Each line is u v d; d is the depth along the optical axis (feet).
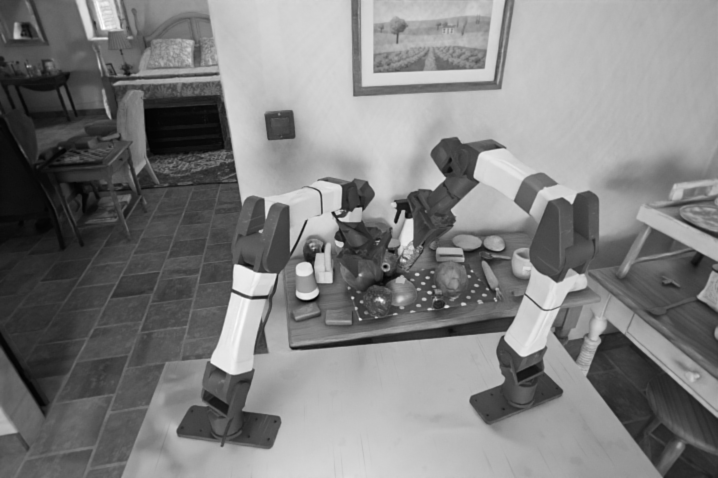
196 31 21.852
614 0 3.909
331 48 3.631
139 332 7.215
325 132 3.999
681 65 4.397
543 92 4.239
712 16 4.188
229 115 3.743
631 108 4.541
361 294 3.939
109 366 6.518
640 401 5.787
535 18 3.848
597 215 2.117
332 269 4.138
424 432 2.649
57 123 21.530
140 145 12.249
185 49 20.892
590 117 4.495
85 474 4.984
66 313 7.694
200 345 6.908
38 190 9.095
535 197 2.187
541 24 3.887
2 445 5.111
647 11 4.027
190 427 2.665
